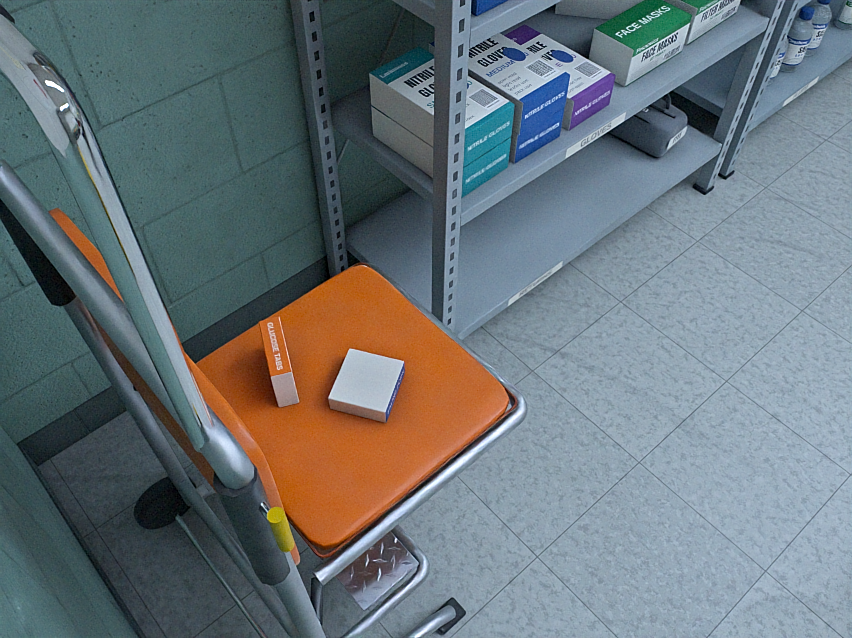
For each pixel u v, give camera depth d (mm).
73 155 386
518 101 1329
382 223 1828
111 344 965
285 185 1625
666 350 1814
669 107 1933
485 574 1491
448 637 1420
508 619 1440
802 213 2090
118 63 1212
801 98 2397
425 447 1089
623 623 1435
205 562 1505
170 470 1380
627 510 1571
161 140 1351
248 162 1517
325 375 1161
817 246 2016
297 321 1224
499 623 1435
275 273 1774
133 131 1303
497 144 1356
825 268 1970
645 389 1748
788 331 1848
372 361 1139
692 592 1470
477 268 1742
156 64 1257
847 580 1484
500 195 1400
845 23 2308
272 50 1399
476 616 1443
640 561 1507
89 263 735
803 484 1606
